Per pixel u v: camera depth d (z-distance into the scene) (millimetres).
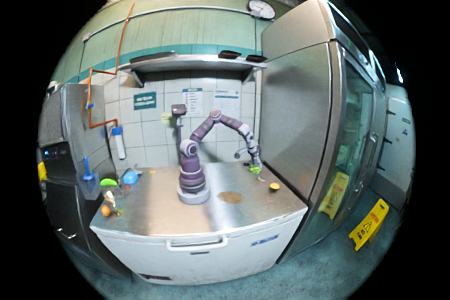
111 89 716
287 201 611
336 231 1074
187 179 578
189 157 565
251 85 997
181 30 703
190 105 945
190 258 493
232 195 671
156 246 418
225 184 769
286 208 563
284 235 604
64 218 263
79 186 392
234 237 493
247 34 824
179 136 864
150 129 927
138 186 680
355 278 338
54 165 298
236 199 641
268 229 529
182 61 635
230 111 1033
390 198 983
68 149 336
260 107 1079
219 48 834
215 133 1067
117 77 699
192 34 740
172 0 532
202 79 899
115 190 532
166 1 521
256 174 882
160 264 480
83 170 451
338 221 885
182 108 757
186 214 529
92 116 541
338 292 320
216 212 554
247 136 587
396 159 945
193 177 577
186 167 569
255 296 598
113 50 585
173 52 602
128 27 537
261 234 530
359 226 825
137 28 576
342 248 806
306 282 611
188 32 725
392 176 1030
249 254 592
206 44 800
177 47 757
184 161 570
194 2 597
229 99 998
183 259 487
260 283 721
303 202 593
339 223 945
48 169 268
